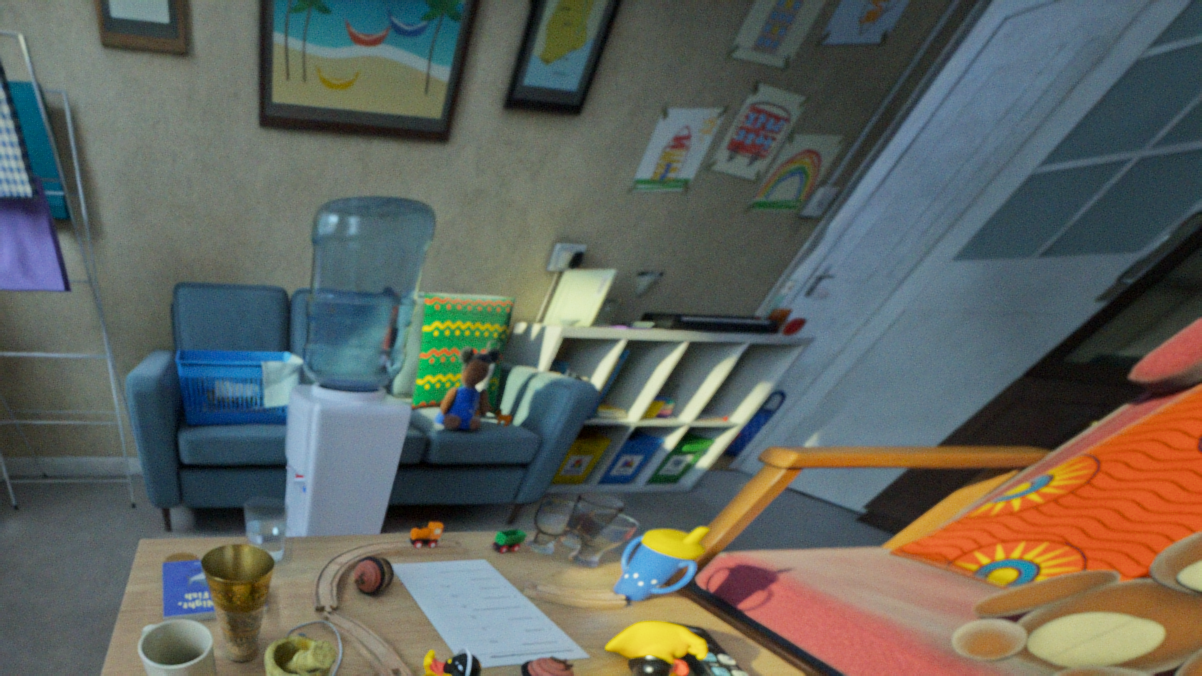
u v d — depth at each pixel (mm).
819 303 2683
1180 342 604
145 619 581
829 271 2631
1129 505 609
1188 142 1410
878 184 2414
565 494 2268
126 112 1379
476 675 414
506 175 1590
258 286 1603
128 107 1372
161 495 1566
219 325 1639
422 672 517
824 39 1432
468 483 1698
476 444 1553
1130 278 1504
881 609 670
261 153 1479
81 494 2031
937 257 1919
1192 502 572
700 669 525
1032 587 533
